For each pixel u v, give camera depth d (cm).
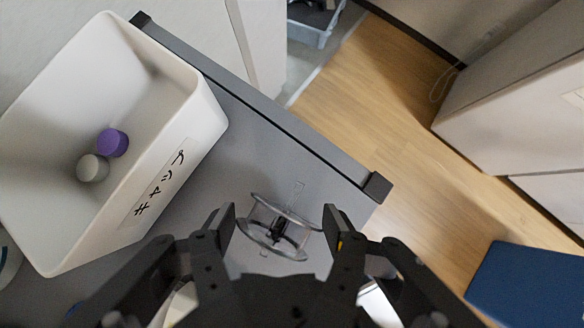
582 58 41.9
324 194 17.8
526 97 58.7
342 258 7.2
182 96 19.5
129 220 13.0
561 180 74.4
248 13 50.5
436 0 95.4
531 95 57.1
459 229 100.8
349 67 118.9
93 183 18.1
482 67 89.4
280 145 18.7
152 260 7.3
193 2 27.5
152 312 6.9
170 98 19.5
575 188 72.1
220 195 18.0
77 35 12.3
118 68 16.2
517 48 70.6
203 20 31.3
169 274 8.5
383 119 112.7
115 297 5.5
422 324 5.5
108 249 12.8
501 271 84.4
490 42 93.5
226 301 5.1
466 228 100.8
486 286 86.3
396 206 104.1
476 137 87.8
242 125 19.1
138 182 11.5
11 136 12.2
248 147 18.7
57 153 15.7
